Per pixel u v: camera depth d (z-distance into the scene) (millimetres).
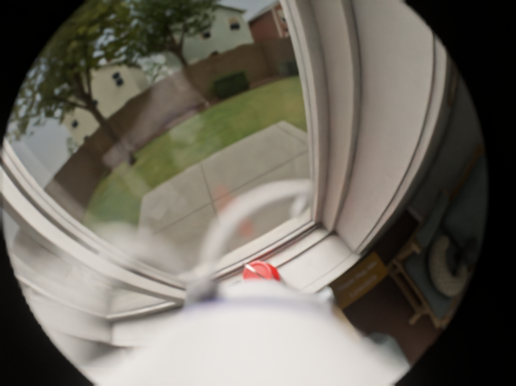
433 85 56
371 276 606
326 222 443
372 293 792
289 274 420
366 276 620
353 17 83
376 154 190
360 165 238
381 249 977
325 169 312
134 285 254
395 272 700
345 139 221
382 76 112
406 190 158
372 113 161
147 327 384
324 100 205
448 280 237
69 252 141
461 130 284
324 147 269
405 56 66
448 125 383
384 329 547
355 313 754
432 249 424
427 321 341
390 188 186
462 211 299
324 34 127
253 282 92
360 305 778
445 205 420
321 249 435
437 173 610
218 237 57
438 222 410
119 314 382
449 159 462
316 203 388
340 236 430
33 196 97
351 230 355
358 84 150
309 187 68
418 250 430
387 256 913
